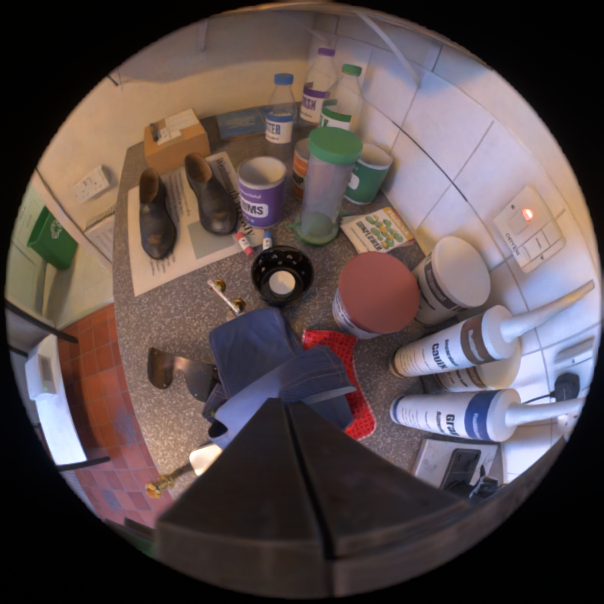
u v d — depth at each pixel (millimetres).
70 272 1245
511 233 219
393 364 340
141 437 982
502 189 227
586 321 128
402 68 250
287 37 358
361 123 446
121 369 1098
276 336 340
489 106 166
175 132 418
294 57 444
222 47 331
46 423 639
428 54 178
